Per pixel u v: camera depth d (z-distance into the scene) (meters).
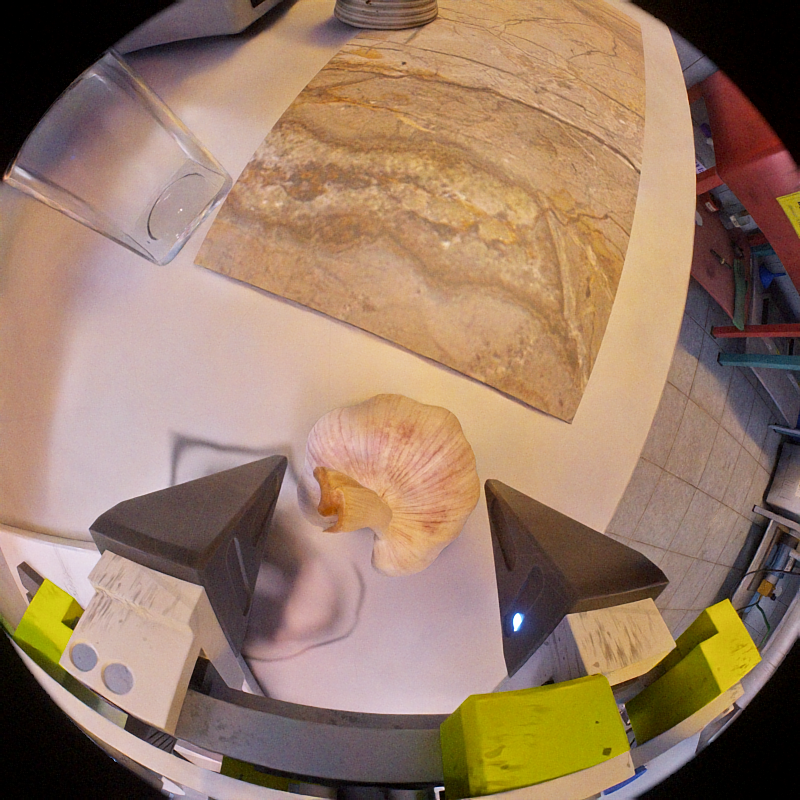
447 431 0.100
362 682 0.142
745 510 1.203
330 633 0.137
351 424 0.099
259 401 0.124
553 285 0.124
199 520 0.058
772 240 0.420
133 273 0.114
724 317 1.066
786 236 0.363
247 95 0.108
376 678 0.142
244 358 0.122
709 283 0.838
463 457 0.098
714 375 1.085
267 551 0.130
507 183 0.119
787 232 0.350
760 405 1.140
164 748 0.090
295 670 0.138
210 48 0.099
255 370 0.123
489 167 0.118
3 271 0.099
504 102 0.114
